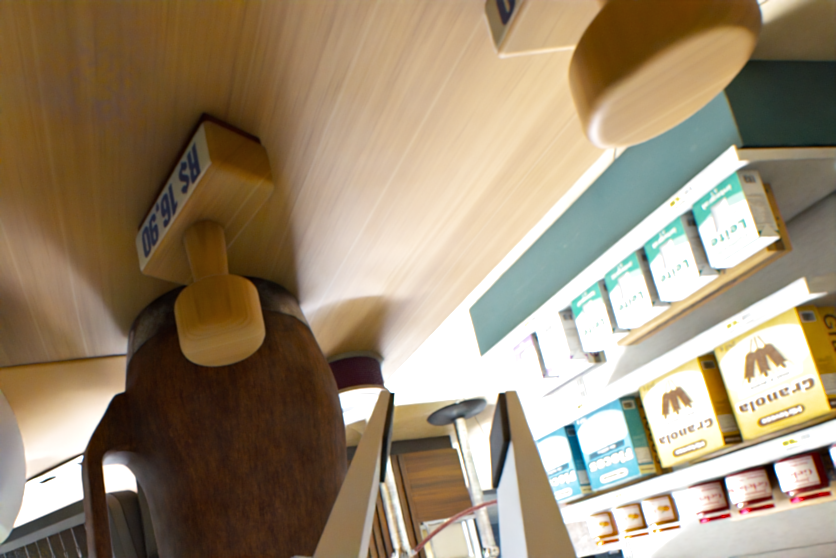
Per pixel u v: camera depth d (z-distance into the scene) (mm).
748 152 1142
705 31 116
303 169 223
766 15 1099
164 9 159
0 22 155
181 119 193
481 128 218
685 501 1733
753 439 1305
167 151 205
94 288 275
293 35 171
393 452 3552
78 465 518
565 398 3284
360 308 334
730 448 1356
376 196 245
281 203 239
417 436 3550
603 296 1506
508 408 175
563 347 1647
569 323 1647
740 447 1335
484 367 1979
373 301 328
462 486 3559
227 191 198
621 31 123
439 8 171
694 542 1724
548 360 1710
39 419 412
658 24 118
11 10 153
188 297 201
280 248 268
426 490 3517
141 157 205
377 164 227
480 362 1986
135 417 285
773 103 1179
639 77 124
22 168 202
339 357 387
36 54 165
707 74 126
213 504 264
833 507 1377
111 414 283
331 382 289
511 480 155
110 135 195
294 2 162
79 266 257
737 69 127
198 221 210
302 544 261
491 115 213
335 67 184
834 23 1141
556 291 1651
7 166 200
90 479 273
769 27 1125
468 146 226
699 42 118
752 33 119
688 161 1250
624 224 1416
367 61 183
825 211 1312
